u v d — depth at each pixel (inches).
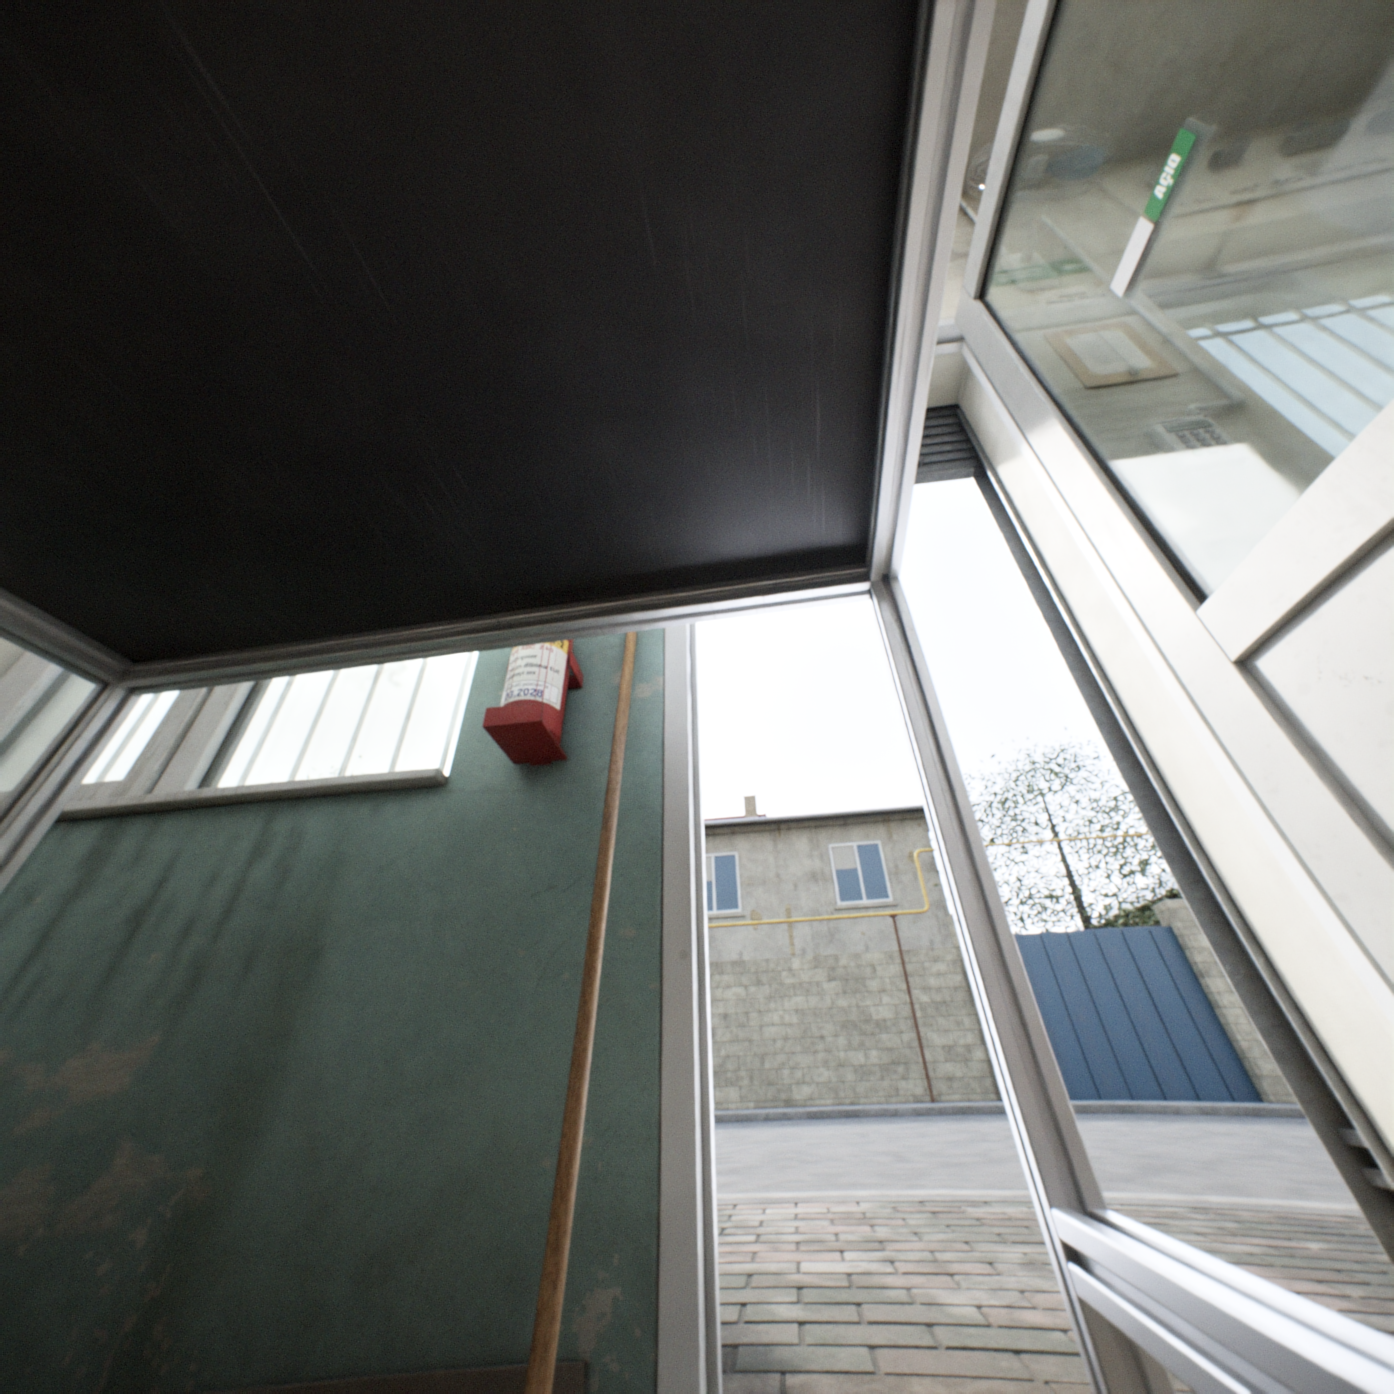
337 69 15.75
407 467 25.12
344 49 15.48
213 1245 28.21
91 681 34.10
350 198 17.77
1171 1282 10.75
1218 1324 9.67
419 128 16.59
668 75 15.89
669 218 18.34
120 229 18.42
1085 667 57.89
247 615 32.20
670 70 15.82
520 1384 24.22
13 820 29.45
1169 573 38.96
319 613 32.27
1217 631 35.36
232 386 22.15
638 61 15.68
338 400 22.66
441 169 17.27
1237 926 40.63
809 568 30.87
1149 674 47.14
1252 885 39.65
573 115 16.43
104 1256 28.63
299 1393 25.02
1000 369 59.15
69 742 31.99
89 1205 29.81
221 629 33.06
